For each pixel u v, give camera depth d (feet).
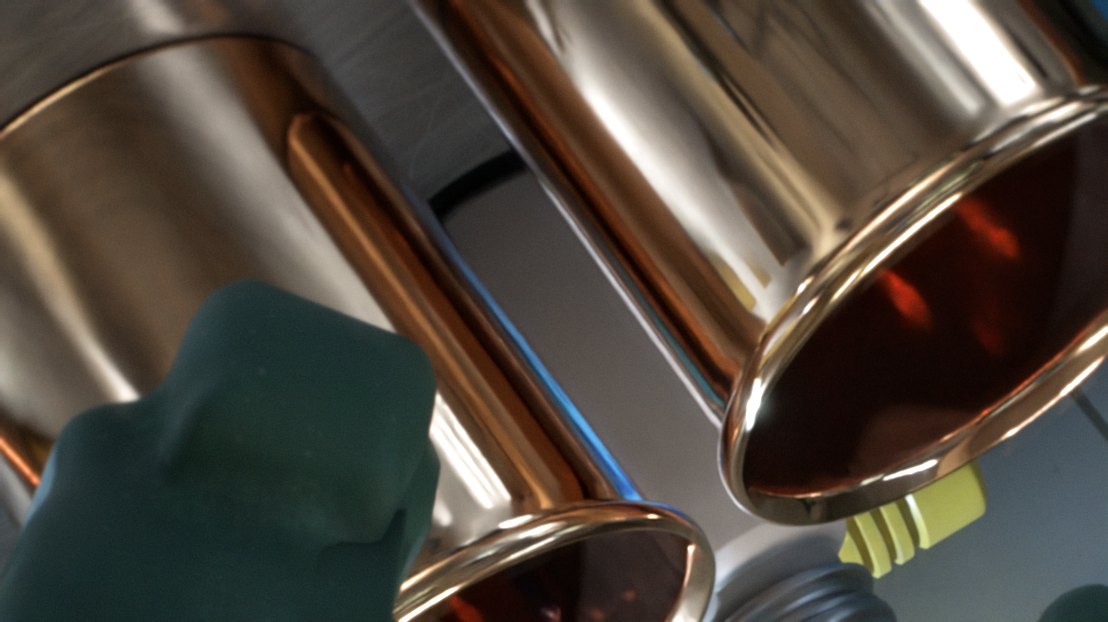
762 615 1.612
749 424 1.332
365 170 1.445
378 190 1.439
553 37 1.381
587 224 1.412
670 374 1.649
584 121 1.378
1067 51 1.325
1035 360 1.530
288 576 0.564
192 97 1.419
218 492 0.576
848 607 1.616
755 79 1.318
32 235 1.396
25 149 1.407
